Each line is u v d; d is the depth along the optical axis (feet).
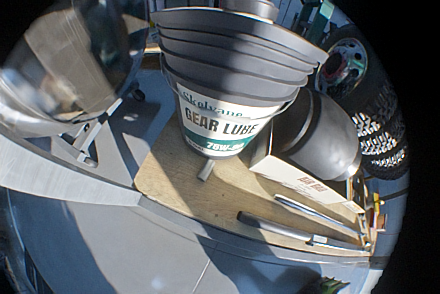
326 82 1.396
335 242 0.823
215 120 0.678
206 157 1.292
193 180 1.255
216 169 1.290
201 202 1.184
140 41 0.919
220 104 0.546
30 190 0.203
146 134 2.210
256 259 1.490
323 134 0.584
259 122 0.661
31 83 0.231
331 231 0.962
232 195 1.201
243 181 1.245
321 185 0.810
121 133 2.240
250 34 0.204
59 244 1.435
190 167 1.300
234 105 0.525
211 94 0.509
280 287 1.244
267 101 0.441
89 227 1.637
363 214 0.869
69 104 0.642
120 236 1.624
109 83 0.933
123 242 1.594
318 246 0.925
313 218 1.063
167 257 1.542
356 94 0.655
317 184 0.837
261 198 1.182
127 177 1.943
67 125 0.725
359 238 0.766
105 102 1.033
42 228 1.485
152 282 1.386
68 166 0.406
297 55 0.216
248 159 1.325
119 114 2.424
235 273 1.433
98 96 0.898
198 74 0.434
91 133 1.660
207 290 1.346
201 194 1.209
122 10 0.429
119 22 0.522
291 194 1.181
